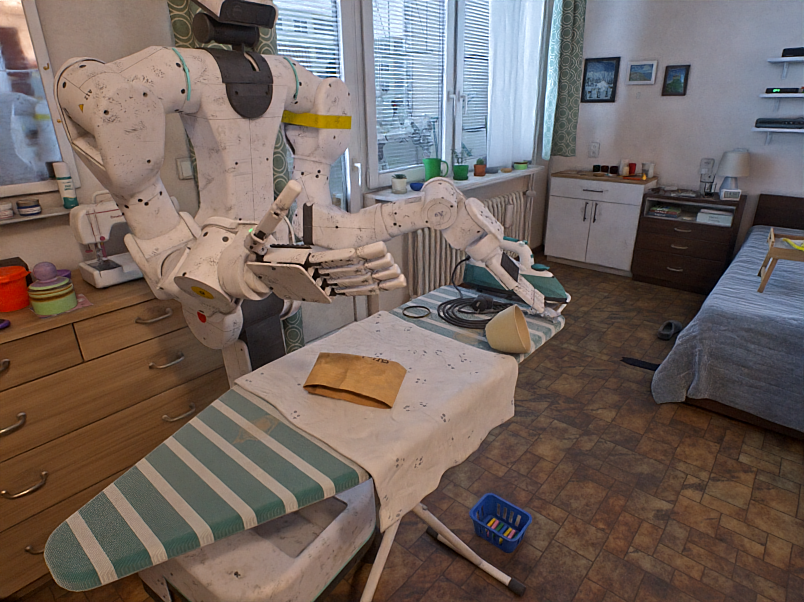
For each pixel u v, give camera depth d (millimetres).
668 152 3774
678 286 3695
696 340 2132
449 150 3363
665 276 3672
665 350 2806
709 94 3487
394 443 709
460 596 1425
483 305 1150
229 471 669
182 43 1551
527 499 1772
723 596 1402
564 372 2601
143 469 675
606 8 3759
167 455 702
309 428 751
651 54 3652
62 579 521
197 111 820
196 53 783
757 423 2075
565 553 1554
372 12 2558
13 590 1377
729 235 3314
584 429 2145
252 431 751
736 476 1854
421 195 1035
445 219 1021
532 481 1856
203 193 940
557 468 1920
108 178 742
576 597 1413
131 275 1543
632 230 3795
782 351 1940
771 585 1428
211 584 1074
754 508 1705
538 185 4377
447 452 813
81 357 1394
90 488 1483
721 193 3326
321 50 2391
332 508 1334
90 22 1572
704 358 2117
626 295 3610
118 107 677
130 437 1544
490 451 2022
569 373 2590
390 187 3024
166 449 714
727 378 2096
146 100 703
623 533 1621
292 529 1400
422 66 2988
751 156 3431
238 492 632
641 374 2566
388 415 781
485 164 3439
